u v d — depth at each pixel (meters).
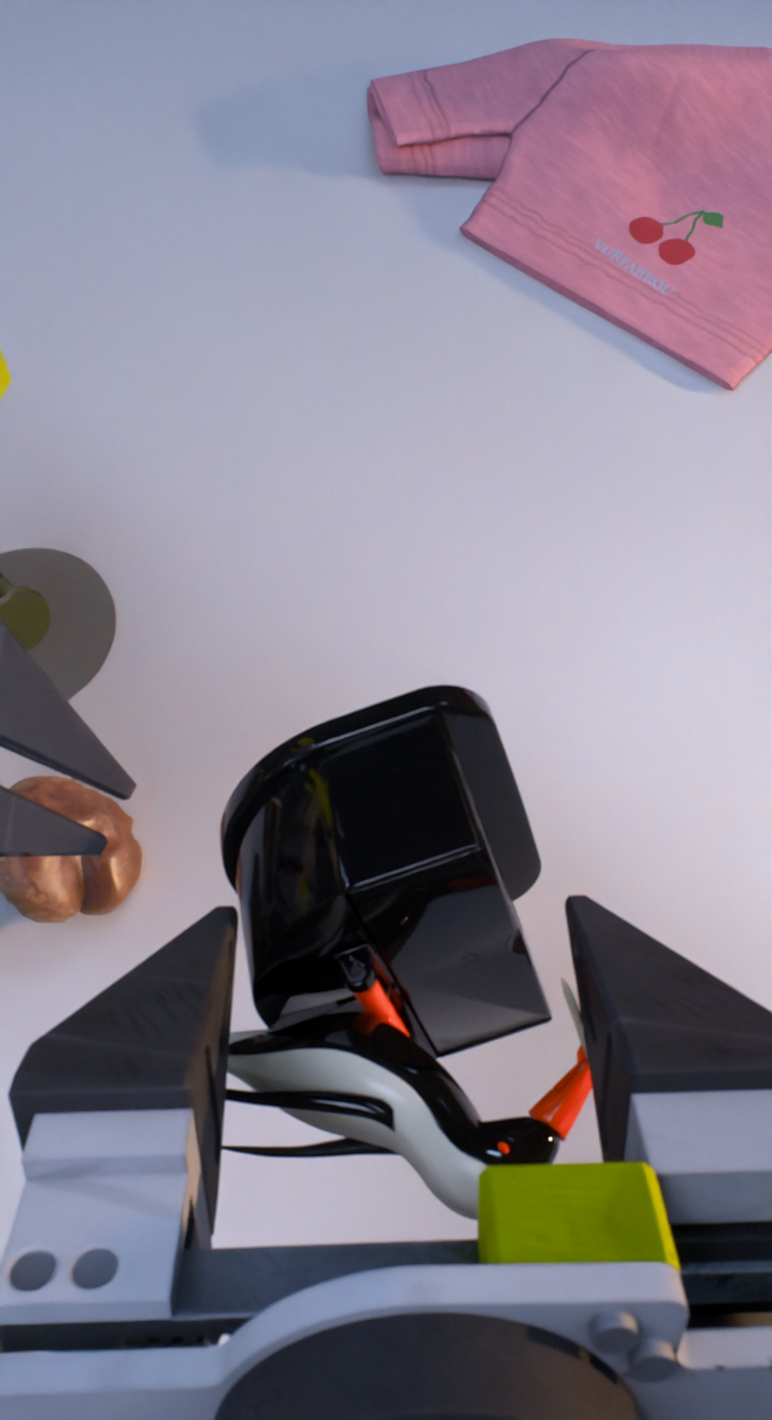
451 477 0.506
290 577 0.491
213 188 0.586
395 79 0.578
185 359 0.543
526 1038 0.408
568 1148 0.393
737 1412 0.150
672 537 0.486
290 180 0.585
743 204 0.546
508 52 0.578
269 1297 0.154
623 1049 0.177
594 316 0.536
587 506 0.495
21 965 0.431
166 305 0.557
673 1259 0.144
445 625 0.477
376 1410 0.129
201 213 0.580
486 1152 0.207
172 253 0.570
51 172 0.599
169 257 0.569
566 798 0.443
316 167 0.587
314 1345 0.138
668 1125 0.167
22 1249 0.156
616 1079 0.182
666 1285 0.140
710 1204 0.163
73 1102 0.170
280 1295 0.154
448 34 0.620
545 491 0.500
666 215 0.551
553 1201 0.150
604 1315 0.138
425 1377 0.131
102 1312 0.150
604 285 0.537
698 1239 0.166
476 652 0.471
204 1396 0.145
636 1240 0.145
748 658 0.462
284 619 0.483
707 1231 0.168
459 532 0.494
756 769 0.443
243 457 0.518
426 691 0.241
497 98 0.566
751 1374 0.146
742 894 0.424
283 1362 0.138
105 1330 0.152
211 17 0.639
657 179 0.553
